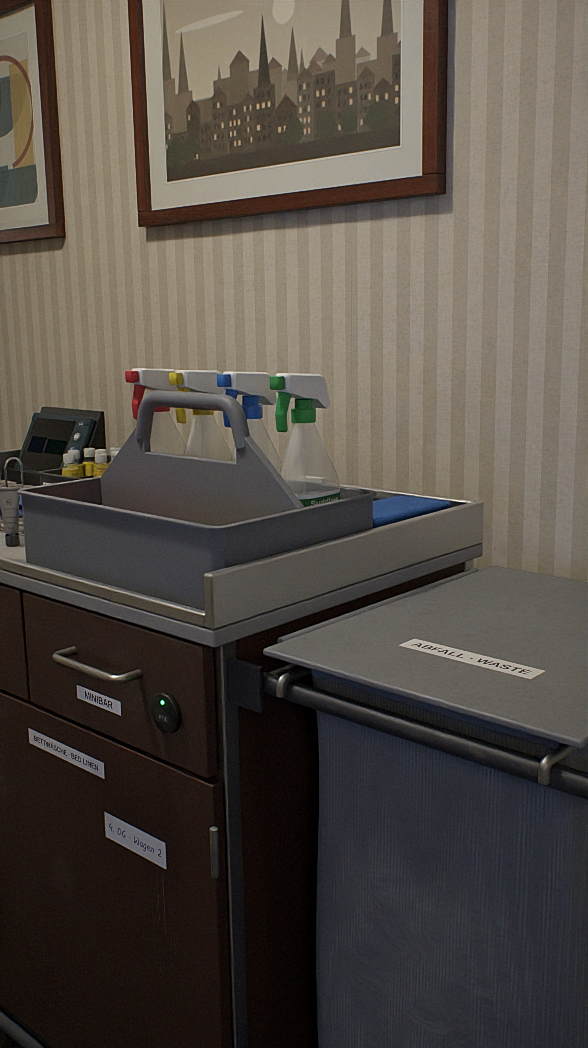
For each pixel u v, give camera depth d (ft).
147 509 4.562
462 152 4.808
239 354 6.056
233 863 3.803
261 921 3.980
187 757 3.746
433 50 4.731
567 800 2.969
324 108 5.274
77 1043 4.679
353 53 5.093
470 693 3.084
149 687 3.837
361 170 5.178
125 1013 4.345
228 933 3.855
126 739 3.999
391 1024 3.552
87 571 4.184
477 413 4.990
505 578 4.411
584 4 4.295
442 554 4.542
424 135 4.839
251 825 3.862
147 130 6.219
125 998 4.325
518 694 3.070
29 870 4.720
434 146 4.812
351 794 3.525
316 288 5.563
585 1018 3.180
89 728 4.211
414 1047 3.481
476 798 3.159
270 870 3.982
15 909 4.880
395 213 5.126
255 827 3.881
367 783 3.463
